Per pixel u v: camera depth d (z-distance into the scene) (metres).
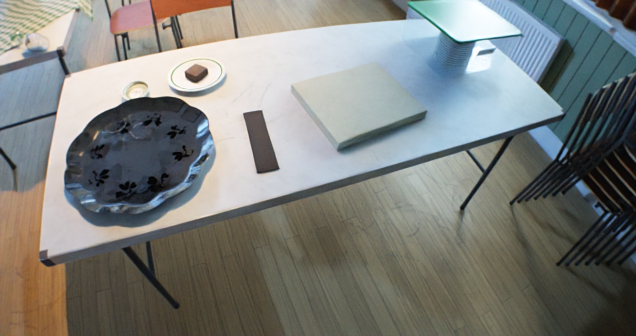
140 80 1.041
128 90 1.026
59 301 1.222
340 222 1.679
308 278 1.477
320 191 0.916
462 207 1.790
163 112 0.995
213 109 1.026
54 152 0.848
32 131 1.796
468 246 1.663
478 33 1.198
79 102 0.986
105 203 0.773
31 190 1.539
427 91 1.206
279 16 2.928
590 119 1.320
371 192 1.815
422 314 1.420
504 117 1.173
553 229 1.782
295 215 1.675
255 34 2.691
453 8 1.319
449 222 1.746
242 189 0.855
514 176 2.011
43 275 1.277
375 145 1.004
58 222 0.718
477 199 1.863
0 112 1.863
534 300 1.495
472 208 1.819
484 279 1.552
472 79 1.302
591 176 1.382
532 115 1.208
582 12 1.692
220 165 0.894
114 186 0.808
